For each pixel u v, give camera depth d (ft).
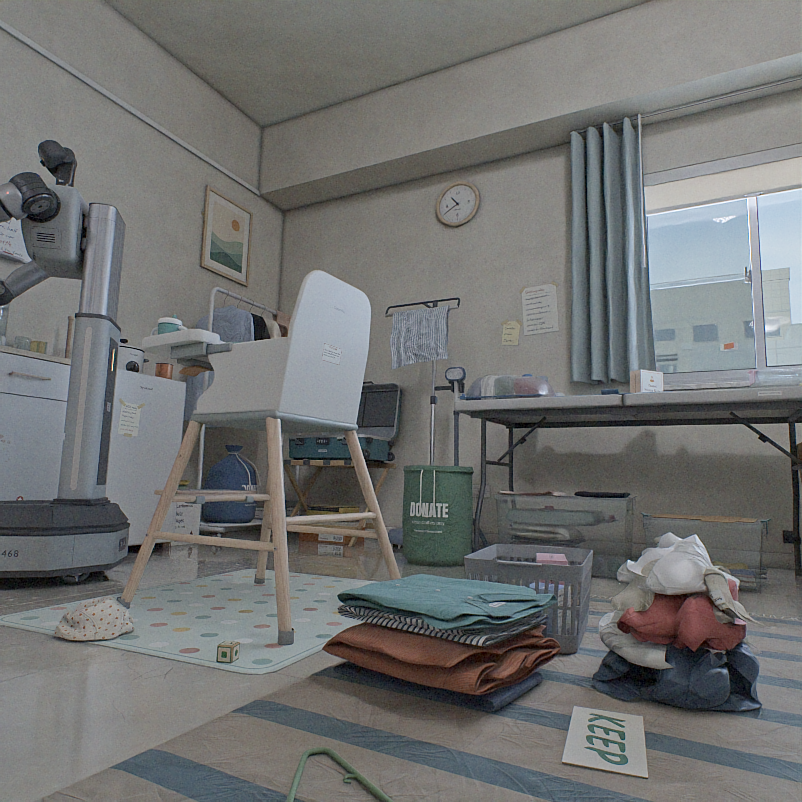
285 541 4.567
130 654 3.944
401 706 3.113
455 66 12.115
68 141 9.994
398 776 2.373
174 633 4.469
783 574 8.560
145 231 11.317
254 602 5.654
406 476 8.965
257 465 13.875
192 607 5.369
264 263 14.379
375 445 11.434
